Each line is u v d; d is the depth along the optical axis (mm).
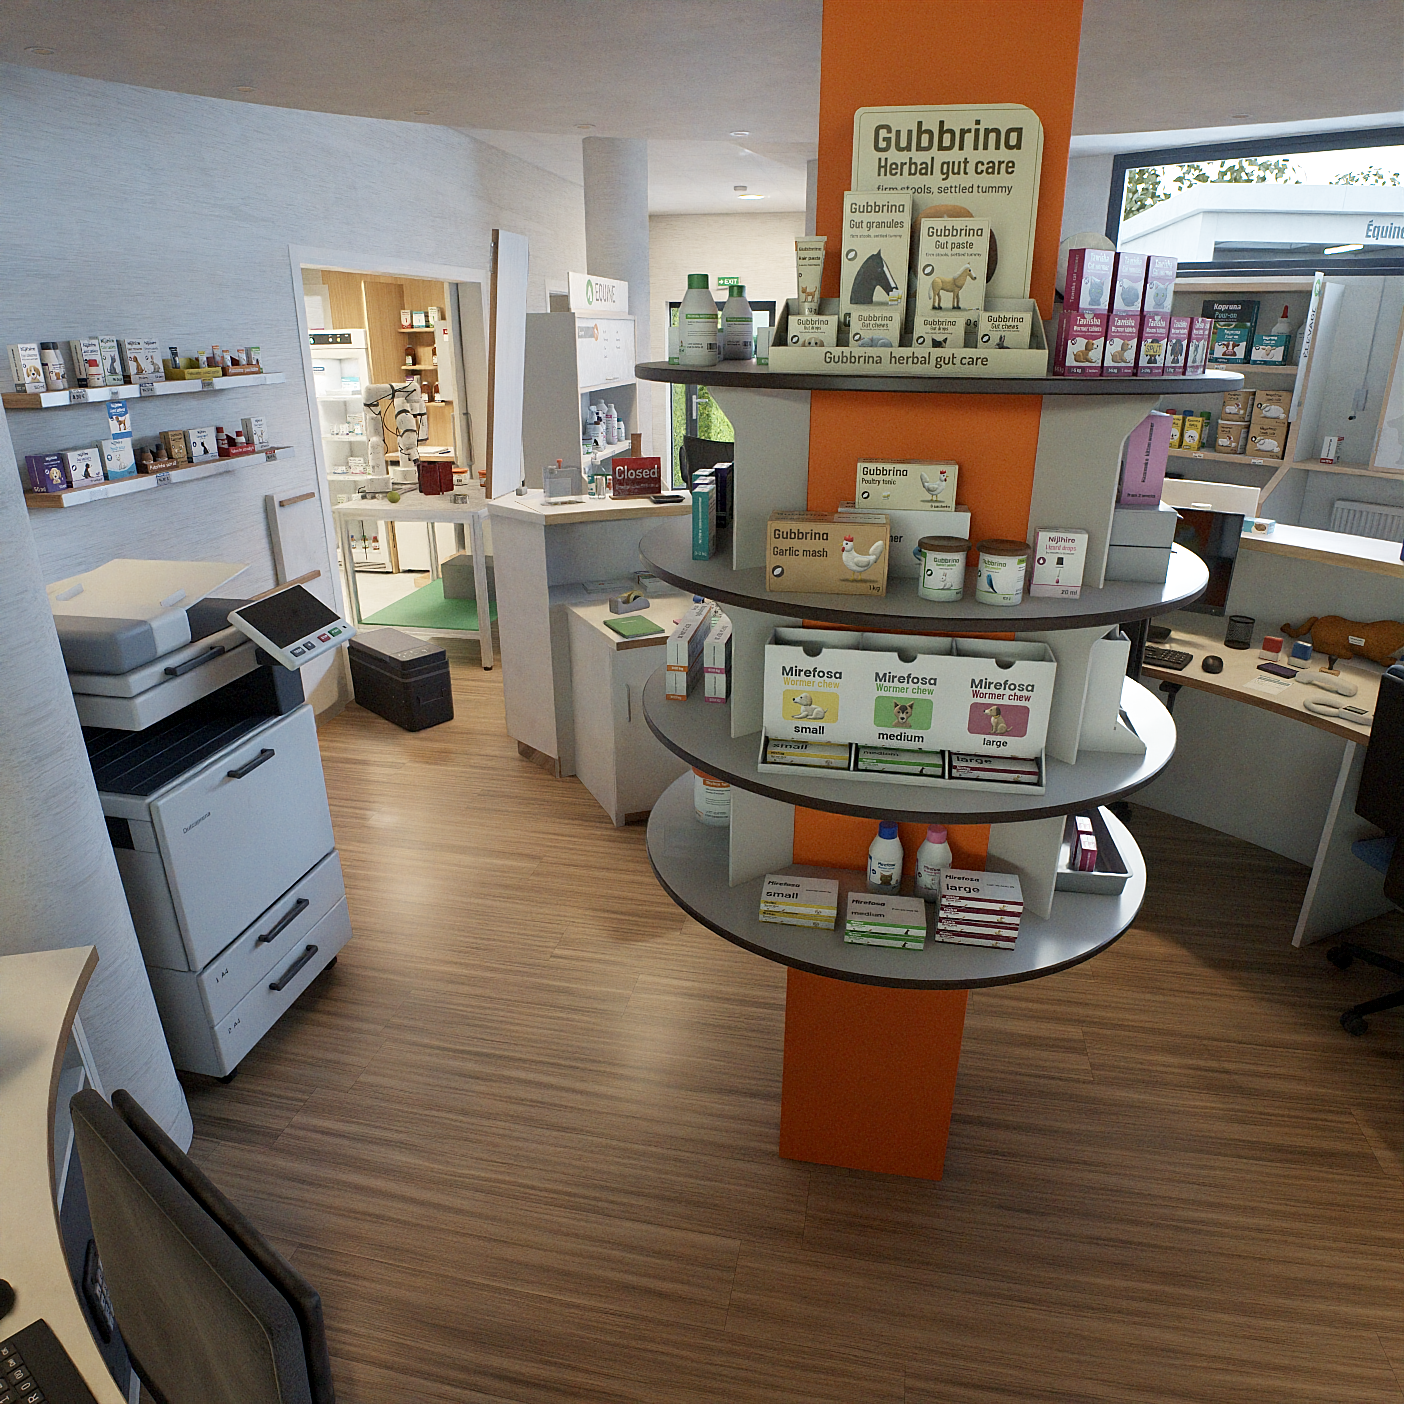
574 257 7451
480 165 5691
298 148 3969
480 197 5731
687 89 2746
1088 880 1697
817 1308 1764
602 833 3490
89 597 2157
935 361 1219
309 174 4062
